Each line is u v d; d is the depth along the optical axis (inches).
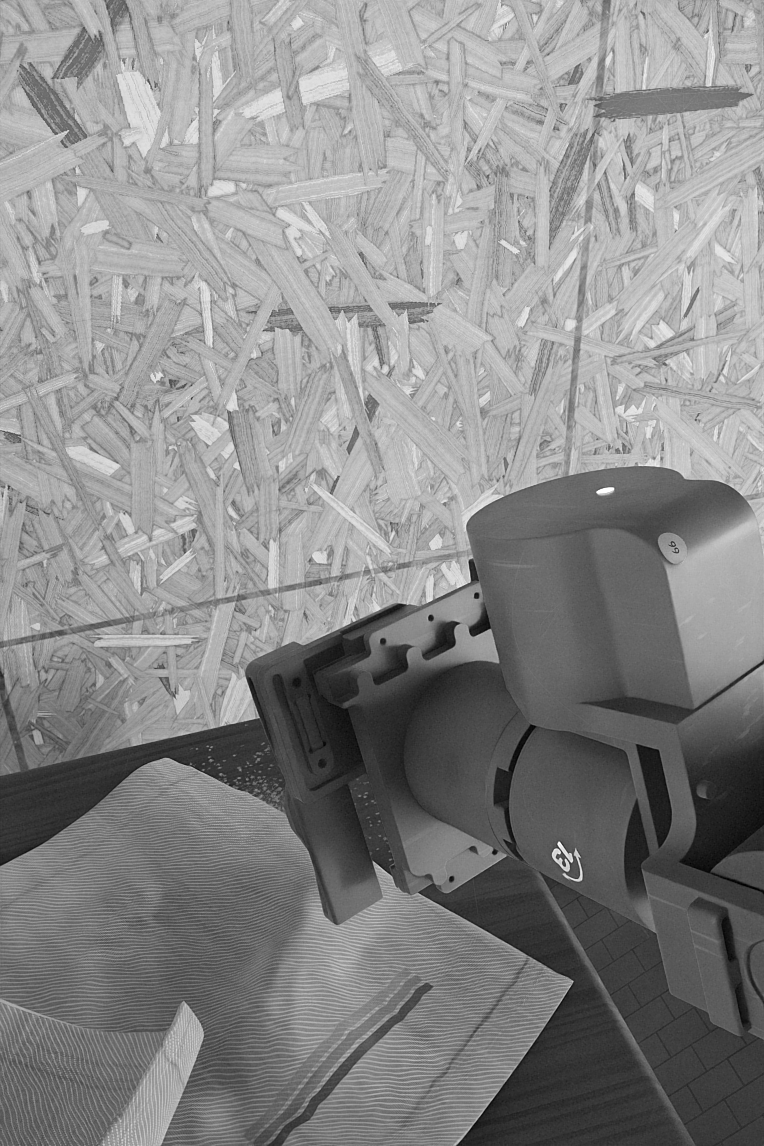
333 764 14.44
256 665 14.15
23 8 20.65
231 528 28.16
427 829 14.52
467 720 13.30
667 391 30.17
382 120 23.85
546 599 10.38
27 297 23.51
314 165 23.91
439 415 28.30
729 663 10.13
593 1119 17.14
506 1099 17.44
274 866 21.11
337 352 26.46
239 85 22.56
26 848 22.02
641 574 9.75
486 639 14.71
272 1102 17.26
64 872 21.29
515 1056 17.93
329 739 14.46
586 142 25.58
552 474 30.46
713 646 9.98
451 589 31.54
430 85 23.77
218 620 29.57
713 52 25.36
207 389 25.92
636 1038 32.41
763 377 30.96
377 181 24.53
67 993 19.00
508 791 12.69
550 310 27.67
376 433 28.00
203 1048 17.95
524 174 25.52
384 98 23.61
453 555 30.90
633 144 25.97
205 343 25.30
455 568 31.17
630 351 29.08
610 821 10.94
